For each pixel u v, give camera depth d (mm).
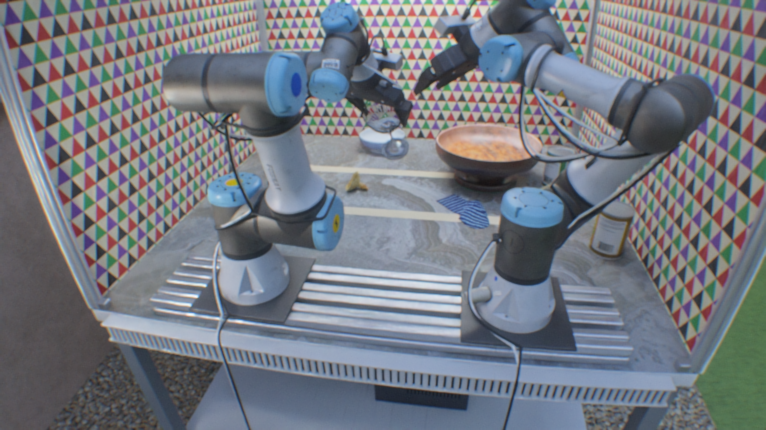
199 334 737
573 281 841
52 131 673
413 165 1355
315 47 1447
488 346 680
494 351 675
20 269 1214
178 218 1067
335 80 658
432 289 775
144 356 883
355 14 688
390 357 691
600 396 638
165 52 959
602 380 631
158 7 913
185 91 498
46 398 1306
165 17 942
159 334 735
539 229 589
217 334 671
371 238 995
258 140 528
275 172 572
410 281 804
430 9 1327
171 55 982
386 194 1185
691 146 702
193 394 1466
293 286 776
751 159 534
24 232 1225
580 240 968
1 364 1137
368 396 1202
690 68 705
